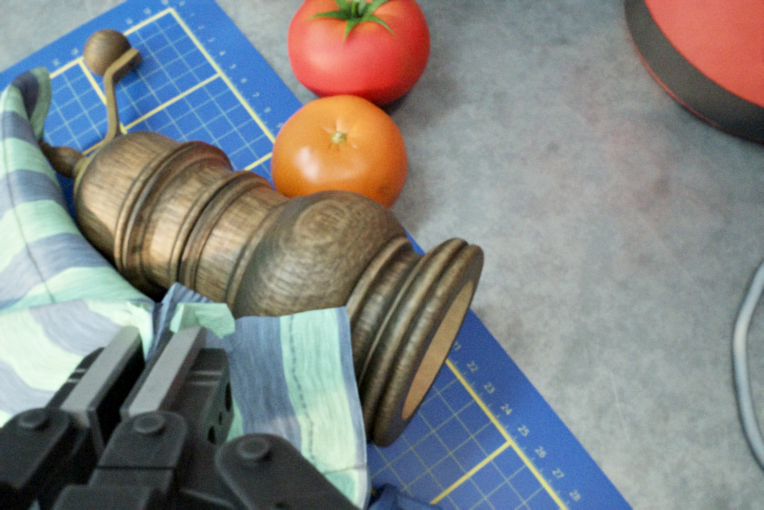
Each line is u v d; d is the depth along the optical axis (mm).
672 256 275
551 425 244
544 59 311
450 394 247
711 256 276
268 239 198
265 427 164
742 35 248
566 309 264
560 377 254
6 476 92
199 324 147
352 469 178
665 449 244
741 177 292
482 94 302
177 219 211
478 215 278
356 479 181
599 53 315
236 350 154
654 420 249
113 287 212
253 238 203
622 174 289
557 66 310
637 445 245
